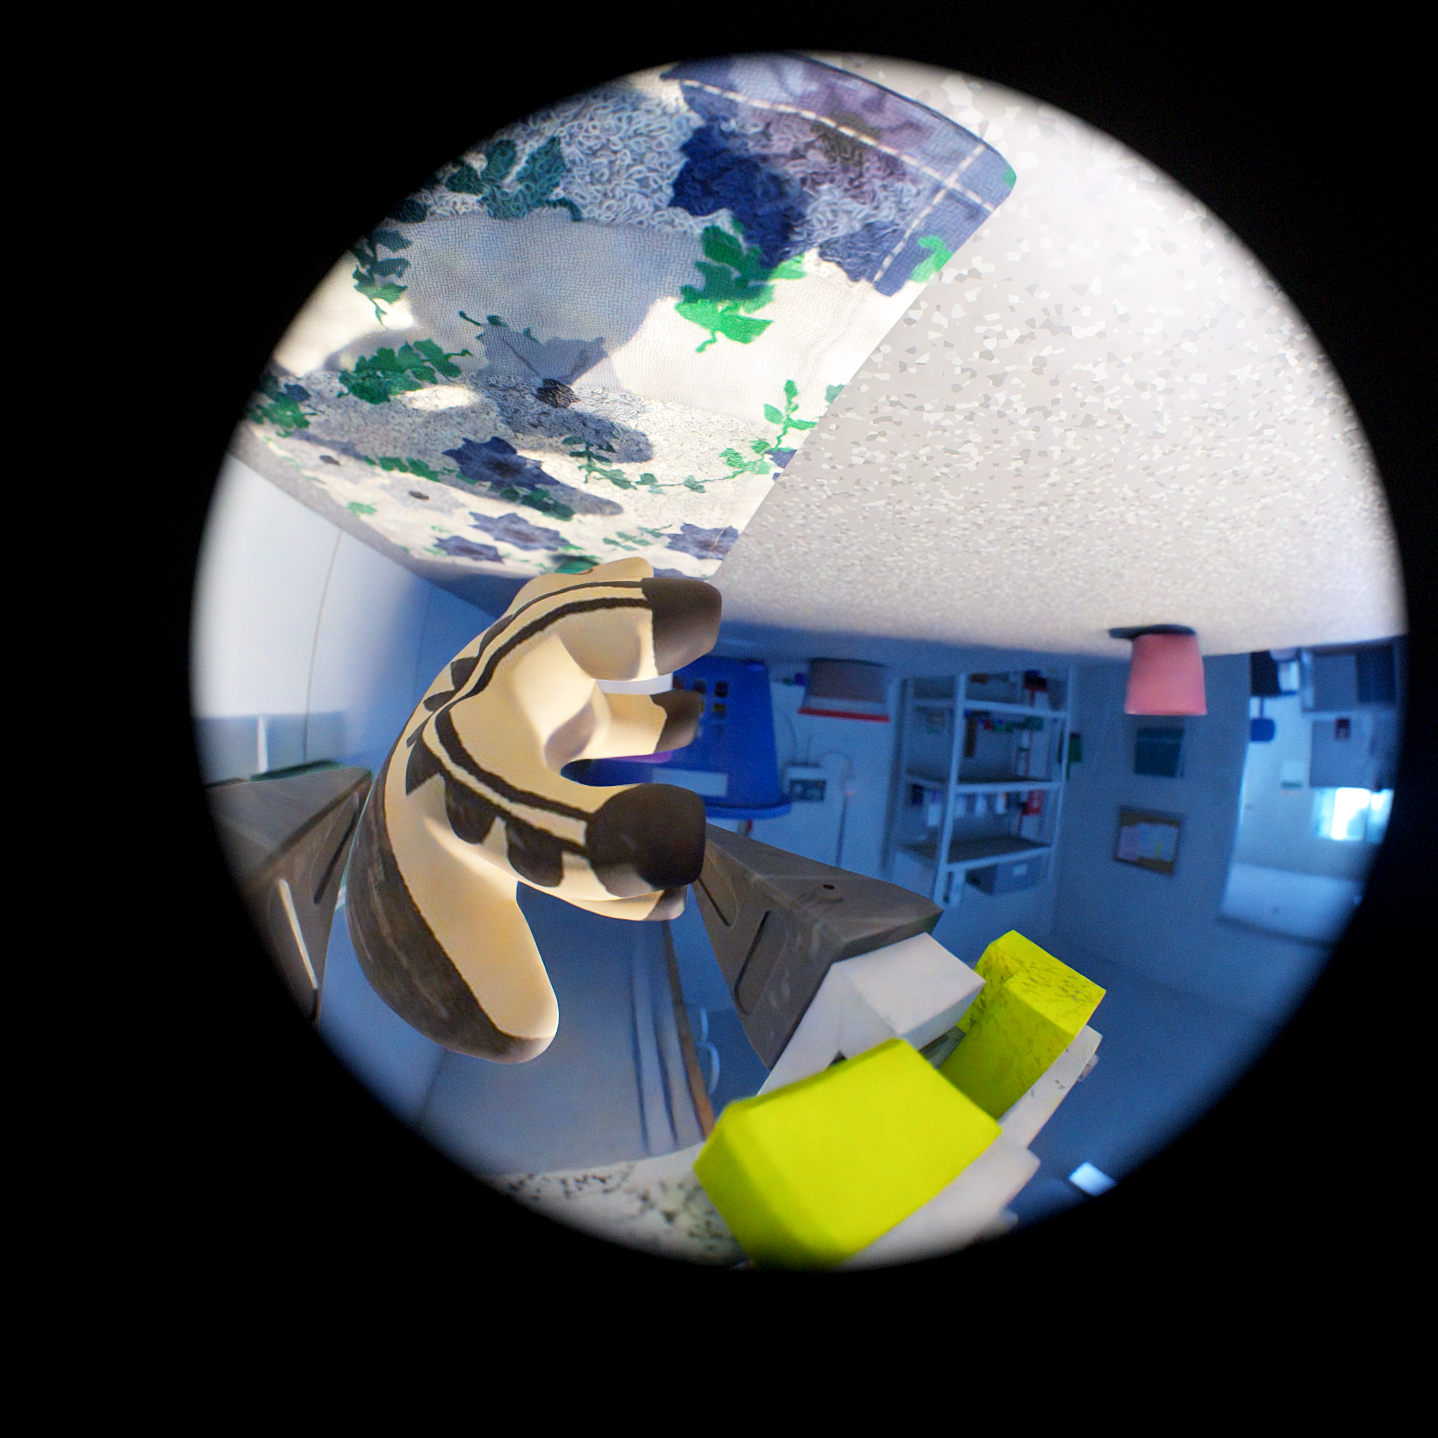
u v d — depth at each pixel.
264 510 0.096
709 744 0.617
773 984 0.058
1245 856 3.276
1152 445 0.075
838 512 0.143
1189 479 0.081
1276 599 0.129
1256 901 2.262
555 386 0.077
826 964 0.051
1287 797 2.935
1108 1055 1.179
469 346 0.059
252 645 0.103
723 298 0.056
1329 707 1.801
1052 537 0.135
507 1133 0.199
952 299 0.054
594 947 0.607
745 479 0.119
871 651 0.445
